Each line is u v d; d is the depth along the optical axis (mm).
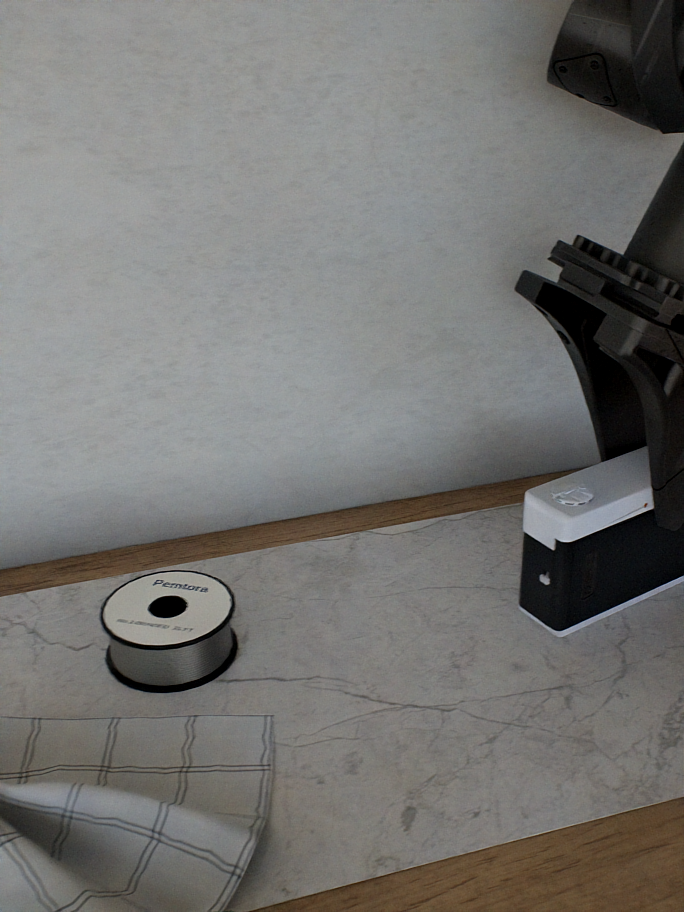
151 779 440
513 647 512
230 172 527
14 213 506
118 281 534
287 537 602
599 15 457
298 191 541
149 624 491
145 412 568
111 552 592
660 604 540
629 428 542
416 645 515
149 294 541
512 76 548
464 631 523
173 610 514
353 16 513
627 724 465
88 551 593
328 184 544
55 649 517
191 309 551
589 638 517
